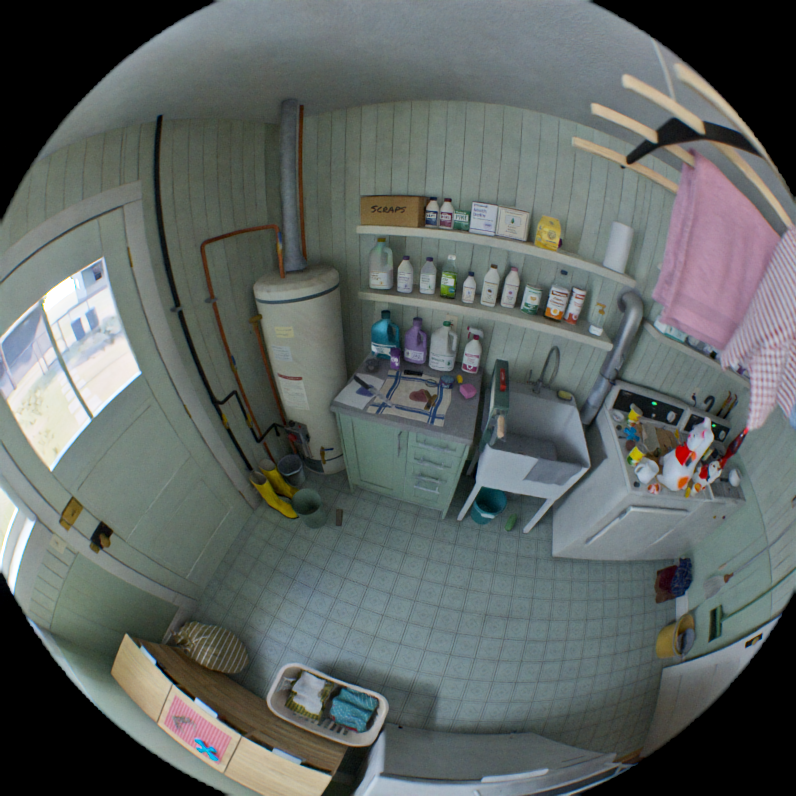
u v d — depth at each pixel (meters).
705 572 0.780
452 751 0.378
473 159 0.937
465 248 1.244
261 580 1.336
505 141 0.826
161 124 0.331
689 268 0.234
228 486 1.442
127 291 0.620
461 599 1.342
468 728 0.630
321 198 1.247
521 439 1.665
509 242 0.963
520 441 1.652
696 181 0.133
